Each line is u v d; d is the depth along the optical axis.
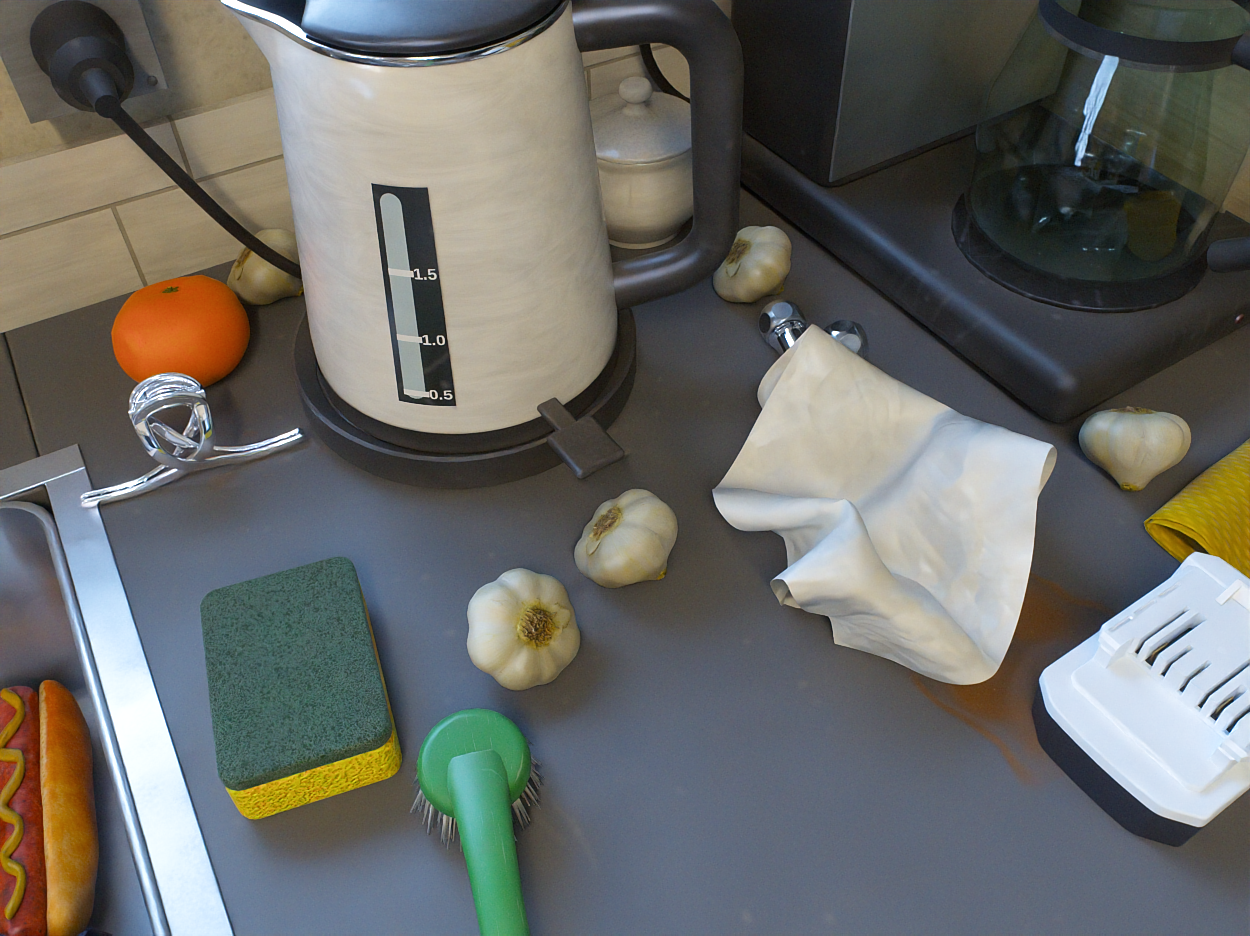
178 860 0.425
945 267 0.602
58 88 0.511
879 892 0.414
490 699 0.473
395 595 0.511
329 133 0.442
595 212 0.513
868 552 0.442
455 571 0.519
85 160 0.605
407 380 0.512
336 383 0.544
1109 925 0.404
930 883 0.416
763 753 0.453
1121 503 0.540
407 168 0.441
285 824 0.437
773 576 0.514
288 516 0.544
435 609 0.505
